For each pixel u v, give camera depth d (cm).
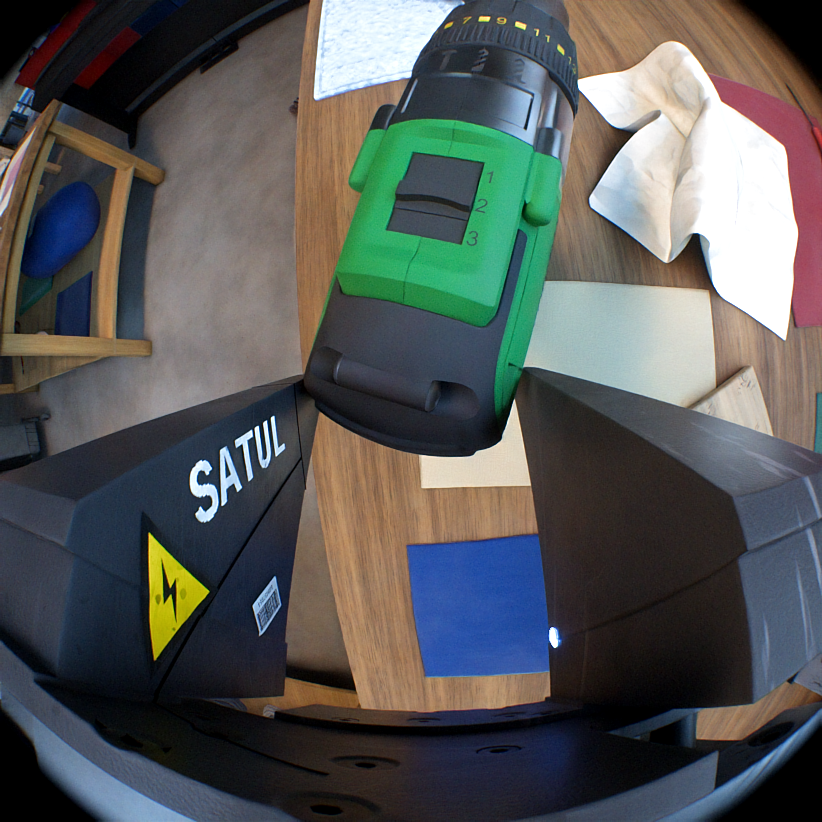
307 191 32.3
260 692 5.7
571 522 6.5
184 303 130.4
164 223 132.1
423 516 31.8
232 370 126.4
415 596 32.3
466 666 31.8
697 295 25.4
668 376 26.6
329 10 30.0
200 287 128.2
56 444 163.6
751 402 23.6
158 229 133.0
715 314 25.2
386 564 32.9
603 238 27.1
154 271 134.0
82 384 151.2
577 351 28.3
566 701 5.4
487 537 30.8
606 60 24.4
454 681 32.3
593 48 24.5
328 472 33.4
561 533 7.1
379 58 29.3
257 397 7.8
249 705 113.9
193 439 5.0
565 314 28.3
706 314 25.3
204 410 6.7
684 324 25.9
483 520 30.8
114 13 46.1
